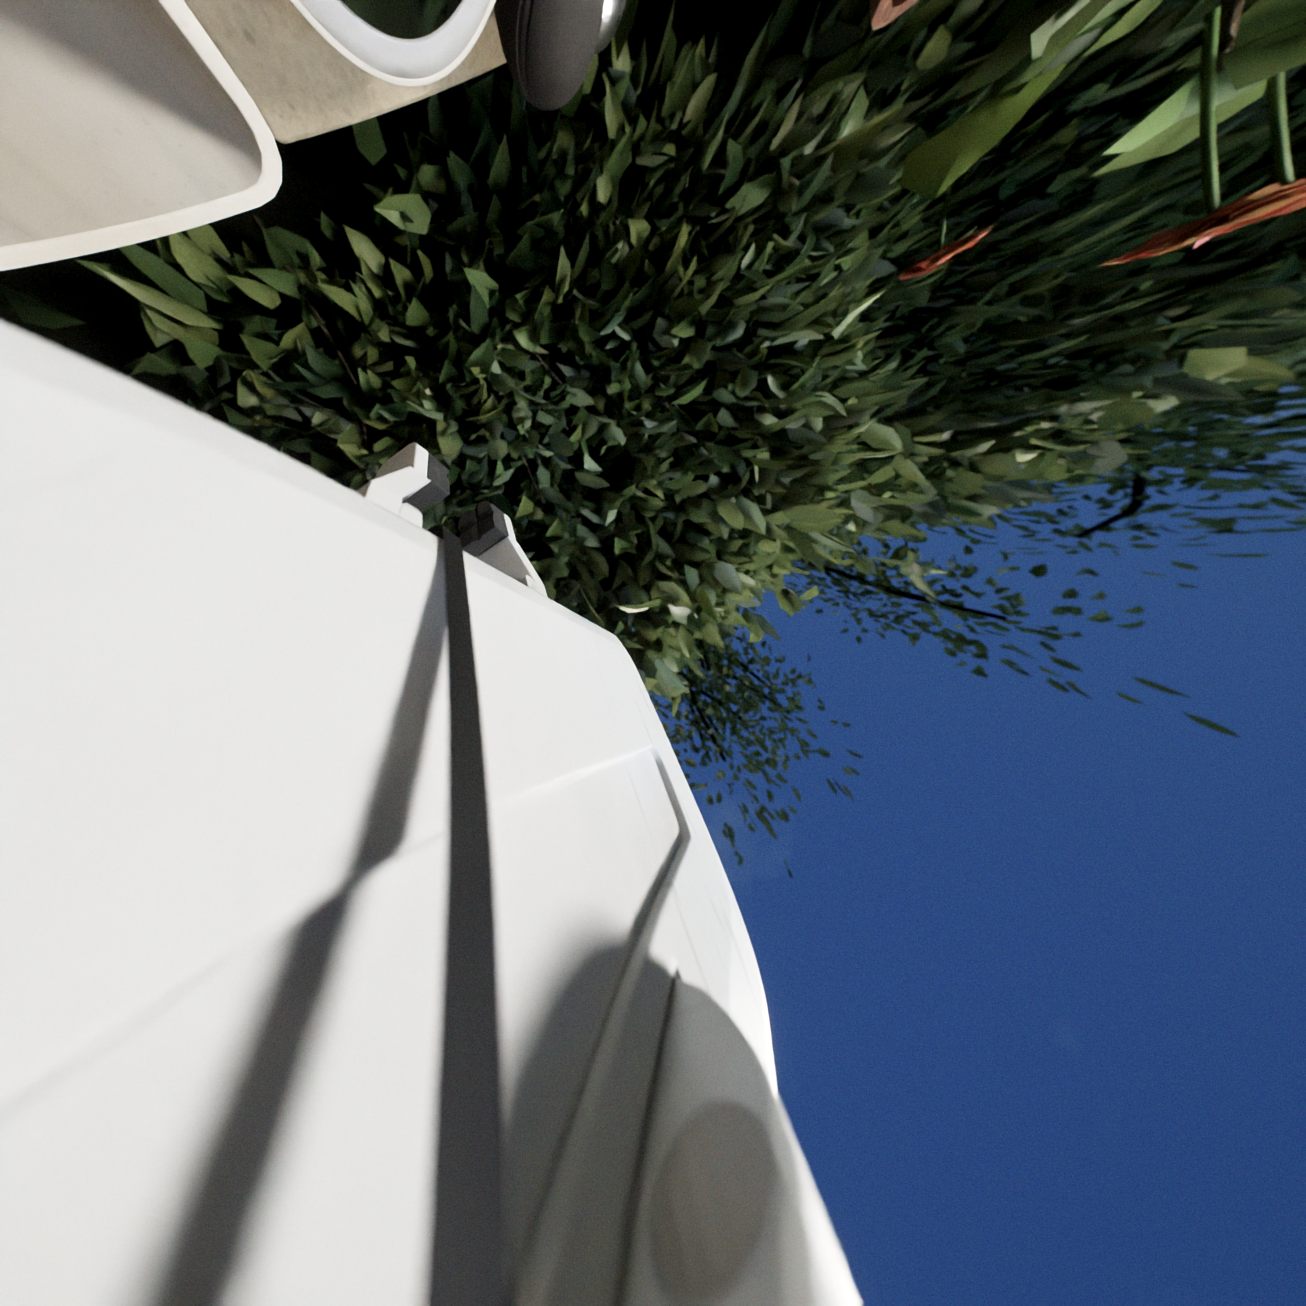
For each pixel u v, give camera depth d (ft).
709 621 1.697
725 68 1.848
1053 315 2.223
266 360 1.324
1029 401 2.301
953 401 2.127
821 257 1.715
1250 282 2.370
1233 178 2.590
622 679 0.326
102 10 0.471
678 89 1.716
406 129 1.766
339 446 1.342
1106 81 2.063
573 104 1.569
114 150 0.480
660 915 0.166
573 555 1.697
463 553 0.192
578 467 1.989
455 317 1.524
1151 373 2.048
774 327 1.545
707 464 1.489
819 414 1.524
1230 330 2.115
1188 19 1.859
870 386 1.530
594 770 0.194
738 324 1.516
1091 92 1.931
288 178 1.646
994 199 2.103
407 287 1.611
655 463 1.575
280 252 1.357
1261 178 2.431
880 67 1.885
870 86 1.916
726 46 2.200
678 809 0.270
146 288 1.151
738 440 2.269
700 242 1.686
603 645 0.336
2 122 0.465
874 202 1.852
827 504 1.470
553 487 1.799
